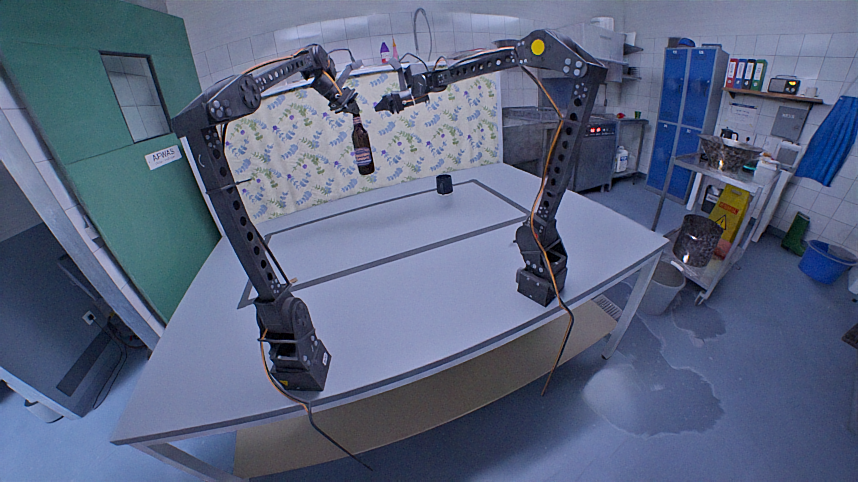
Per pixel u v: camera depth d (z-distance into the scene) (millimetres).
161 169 928
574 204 1039
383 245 920
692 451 645
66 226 522
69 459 625
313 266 855
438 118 1393
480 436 936
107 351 1198
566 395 1023
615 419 868
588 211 975
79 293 1084
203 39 1331
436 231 962
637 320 1282
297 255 931
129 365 1238
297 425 815
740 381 786
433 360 512
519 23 2146
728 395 761
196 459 487
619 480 661
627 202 2575
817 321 836
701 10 1569
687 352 1020
